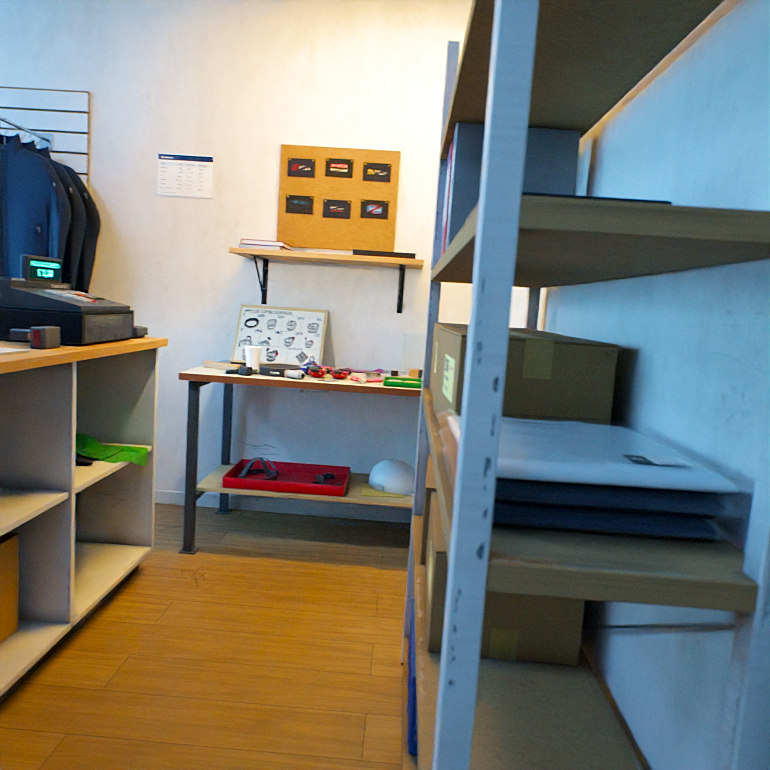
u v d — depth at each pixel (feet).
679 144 3.366
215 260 10.917
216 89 10.589
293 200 10.699
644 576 2.058
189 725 5.642
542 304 6.497
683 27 3.085
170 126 10.690
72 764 5.093
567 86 3.983
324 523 10.965
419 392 8.831
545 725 3.360
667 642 3.087
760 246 1.983
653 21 3.044
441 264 4.349
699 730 2.721
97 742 5.357
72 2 10.525
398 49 10.396
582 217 1.936
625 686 3.577
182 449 11.329
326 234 10.749
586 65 3.631
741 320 2.617
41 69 10.671
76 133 10.730
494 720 3.373
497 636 3.952
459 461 2.076
